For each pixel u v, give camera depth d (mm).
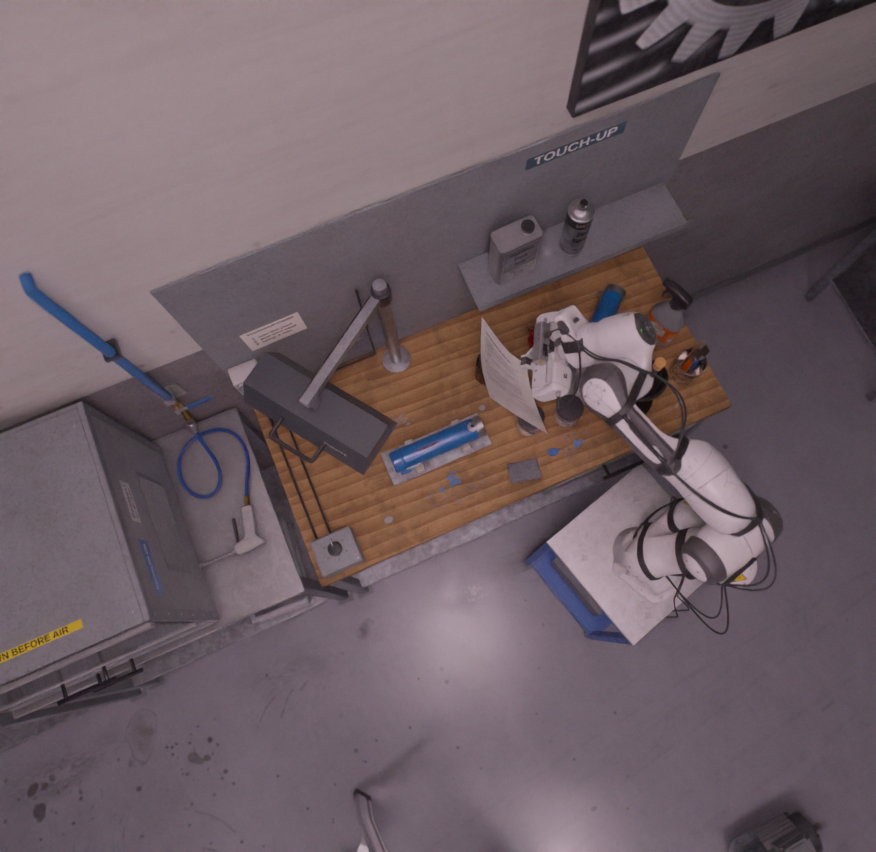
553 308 2203
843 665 2786
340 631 2817
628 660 2790
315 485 2058
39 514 1576
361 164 1359
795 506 2948
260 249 1457
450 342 2174
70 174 1090
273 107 1138
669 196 1930
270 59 1051
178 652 2567
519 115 1426
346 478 2064
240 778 2678
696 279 2930
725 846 2621
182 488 2056
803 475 2982
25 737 2493
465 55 1211
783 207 2574
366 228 1543
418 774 2683
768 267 3209
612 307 2142
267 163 1249
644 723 2730
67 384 1638
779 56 1631
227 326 1676
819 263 3237
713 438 3023
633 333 1430
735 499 1391
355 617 2831
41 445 1616
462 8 1115
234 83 1063
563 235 1824
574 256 1883
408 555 2677
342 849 2617
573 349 1513
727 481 1398
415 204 1538
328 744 2709
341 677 2772
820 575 2875
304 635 2813
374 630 2818
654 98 1553
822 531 2921
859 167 2524
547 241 1894
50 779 2677
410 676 2773
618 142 1656
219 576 1991
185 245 1360
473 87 1293
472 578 2871
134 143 1088
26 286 1236
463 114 1350
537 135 1515
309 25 1025
